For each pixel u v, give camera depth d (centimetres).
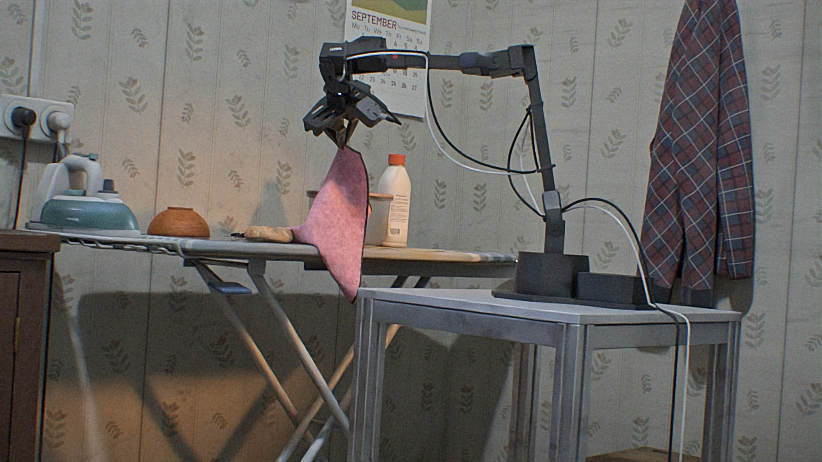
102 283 222.4
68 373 217.7
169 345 234.5
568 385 163.3
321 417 266.4
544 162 195.0
